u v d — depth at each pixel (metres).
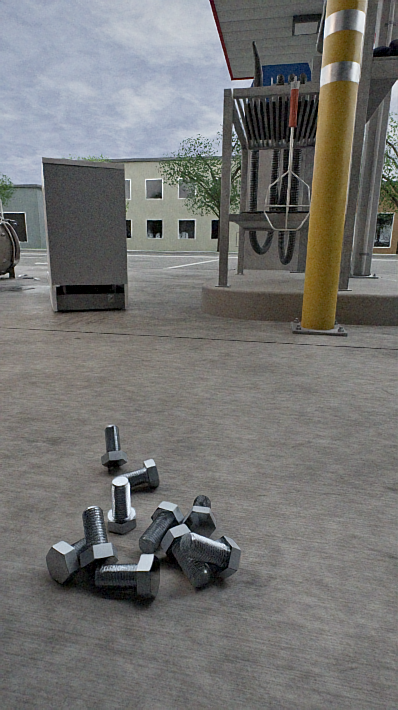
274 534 0.409
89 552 0.341
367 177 2.322
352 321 1.572
